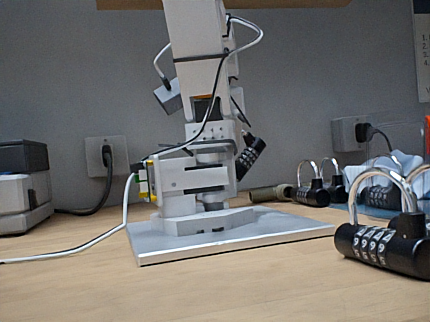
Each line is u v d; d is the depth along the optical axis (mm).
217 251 345
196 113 455
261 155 900
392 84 975
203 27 414
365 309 206
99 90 820
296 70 918
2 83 779
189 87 444
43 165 686
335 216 472
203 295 249
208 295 248
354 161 953
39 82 794
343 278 256
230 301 235
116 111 827
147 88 841
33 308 255
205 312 222
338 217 464
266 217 447
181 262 331
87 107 815
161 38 848
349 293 230
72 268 347
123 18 830
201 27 414
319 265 288
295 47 917
